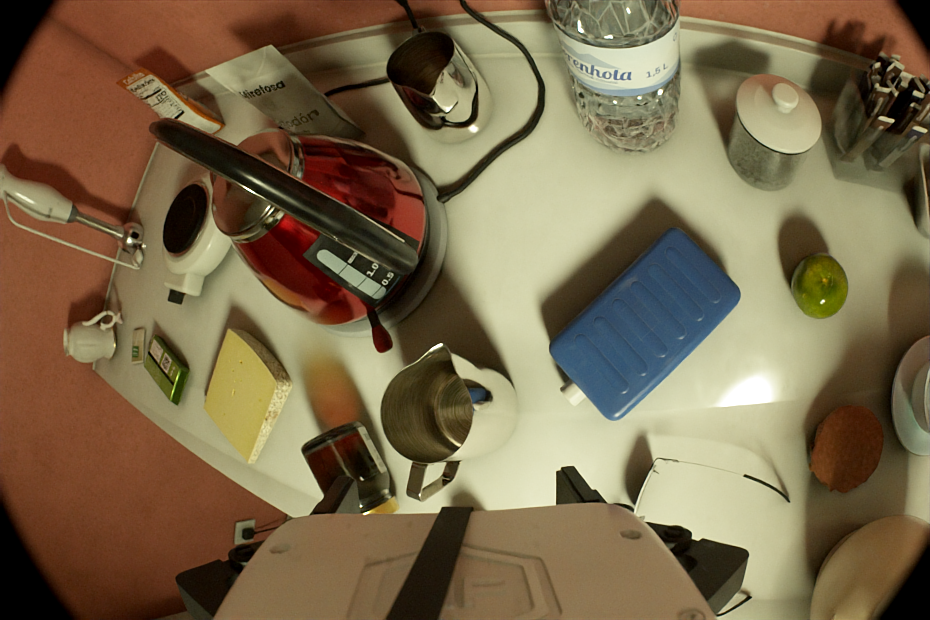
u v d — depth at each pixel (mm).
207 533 1046
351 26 530
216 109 724
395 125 548
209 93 734
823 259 313
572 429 401
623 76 313
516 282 450
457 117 459
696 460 356
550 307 433
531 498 399
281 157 329
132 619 735
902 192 319
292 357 524
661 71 310
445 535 95
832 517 291
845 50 308
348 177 370
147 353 644
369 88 582
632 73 308
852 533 273
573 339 385
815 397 327
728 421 354
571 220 445
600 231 432
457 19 481
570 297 429
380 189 396
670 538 118
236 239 346
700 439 360
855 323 324
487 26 448
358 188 377
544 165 467
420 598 65
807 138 294
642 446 377
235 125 682
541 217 456
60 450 628
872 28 257
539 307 437
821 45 322
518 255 455
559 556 87
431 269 469
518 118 490
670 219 411
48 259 593
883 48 270
